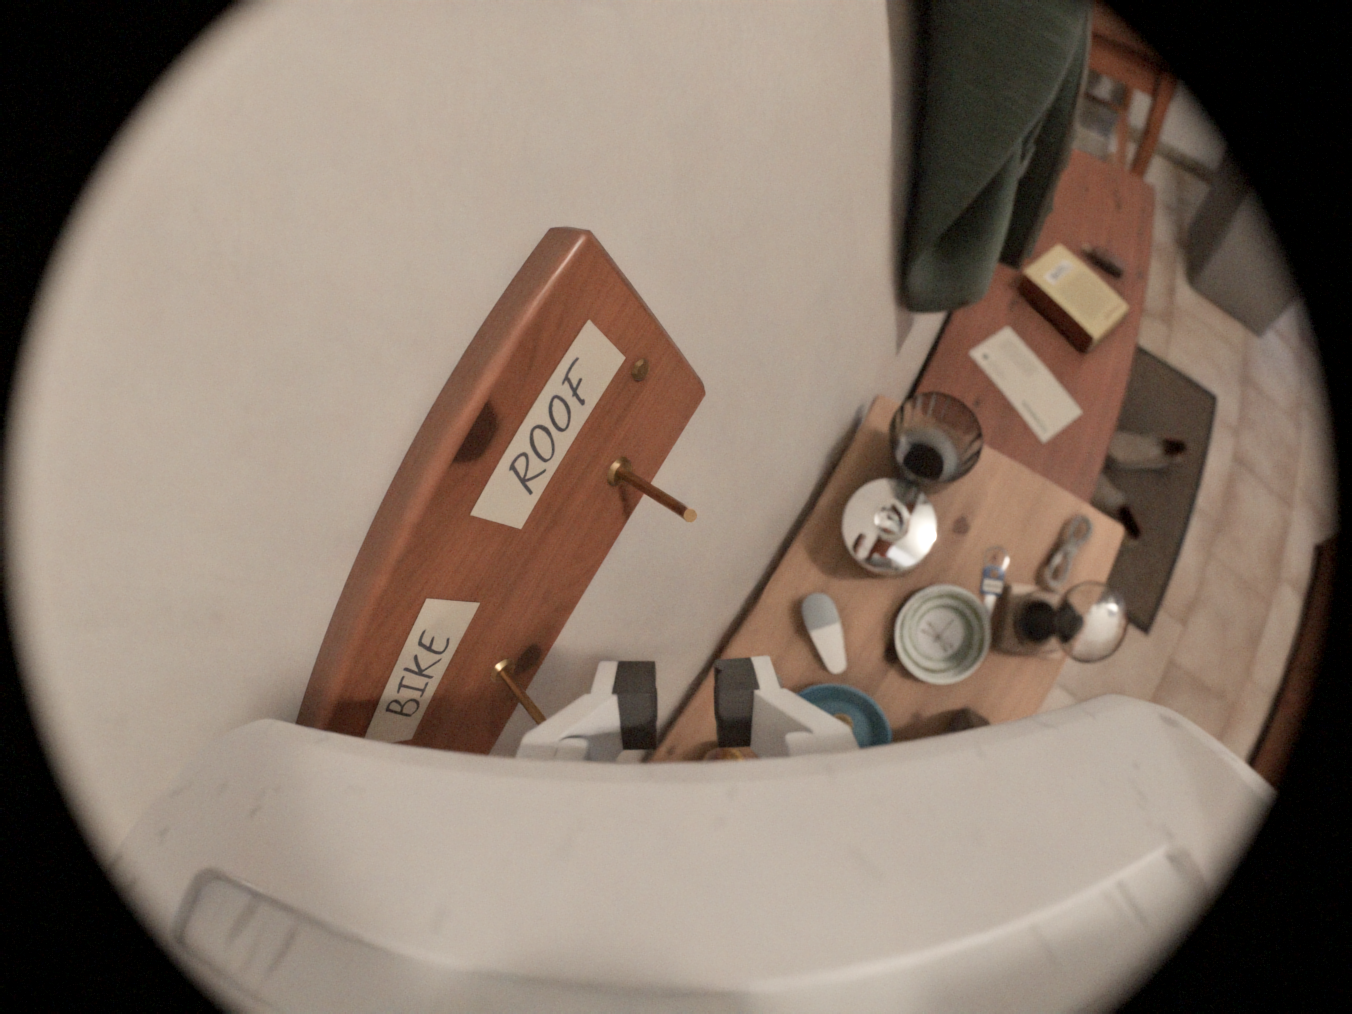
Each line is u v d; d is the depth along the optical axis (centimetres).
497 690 17.3
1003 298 74.0
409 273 9.0
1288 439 64.4
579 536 16.8
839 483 48.8
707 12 9.9
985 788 5.4
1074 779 5.0
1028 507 40.2
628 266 14.3
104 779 5.6
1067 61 12.7
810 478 48.8
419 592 11.8
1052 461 65.9
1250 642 65.0
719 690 10.3
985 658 39.1
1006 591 39.6
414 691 13.3
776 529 47.6
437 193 8.4
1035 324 70.6
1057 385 67.2
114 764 6.0
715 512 31.4
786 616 48.0
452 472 10.9
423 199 8.2
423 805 5.8
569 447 14.0
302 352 7.9
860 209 25.9
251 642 9.5
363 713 11.8
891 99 21.4
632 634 30.6
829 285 27.9
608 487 16.7
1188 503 82.3
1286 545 62.1
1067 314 63.9
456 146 8.0
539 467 13.3
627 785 6.4
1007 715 36.8
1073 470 64.0
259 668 9.9
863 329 38.7
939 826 5.0
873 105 20.3
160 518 6.5
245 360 6.9
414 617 12.0
